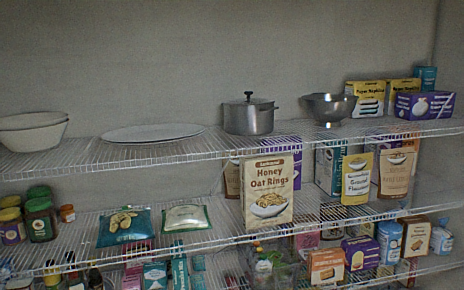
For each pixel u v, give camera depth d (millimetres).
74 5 1226
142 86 1362
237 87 1455
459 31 1485
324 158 1521
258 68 1453
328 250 1403
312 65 1508
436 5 1568
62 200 1416
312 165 1656
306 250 1527
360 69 1569
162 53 1344
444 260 1531
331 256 1379
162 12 1301
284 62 1473
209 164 1526
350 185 1391
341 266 1404
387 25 1538
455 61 1519
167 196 1522
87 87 1314
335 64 1532
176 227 1256
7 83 1246
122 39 1295
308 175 1667
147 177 1475
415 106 1407
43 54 1247
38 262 1468
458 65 1507
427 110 1422
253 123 1247
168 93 1394
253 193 1210
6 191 1353
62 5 1217
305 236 1519
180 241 1393
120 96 1353
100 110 1350
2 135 1063
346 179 1387
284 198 1255
